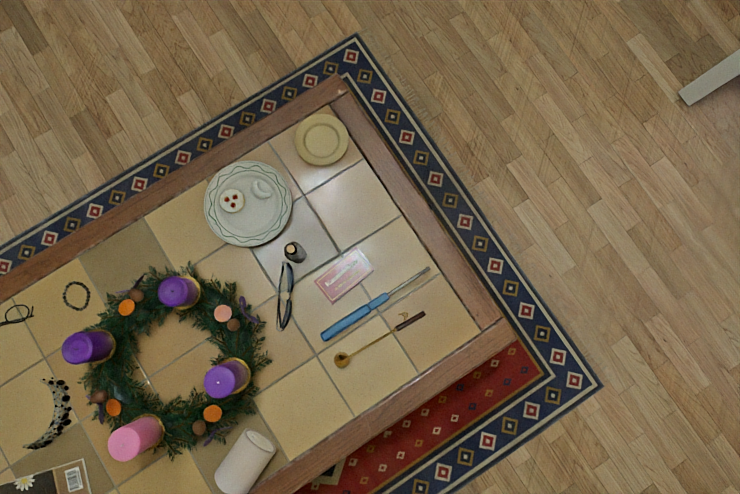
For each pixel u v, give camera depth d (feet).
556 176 5.441
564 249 5.327
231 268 3.350
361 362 3.268
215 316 3.096
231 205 3.366
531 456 5.026
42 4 5.688
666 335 5.204
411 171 5.420
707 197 5.419
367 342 3.287
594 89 5.589
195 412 3.049
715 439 5.058
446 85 5.583
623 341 5.192
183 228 3.387
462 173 5.438
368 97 5.538
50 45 5.617
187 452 3.180
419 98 5.554
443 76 5.598
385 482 4.961
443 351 3.282
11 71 5.569
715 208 5.403
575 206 5.394
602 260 5.312
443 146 5.472
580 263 5.306
